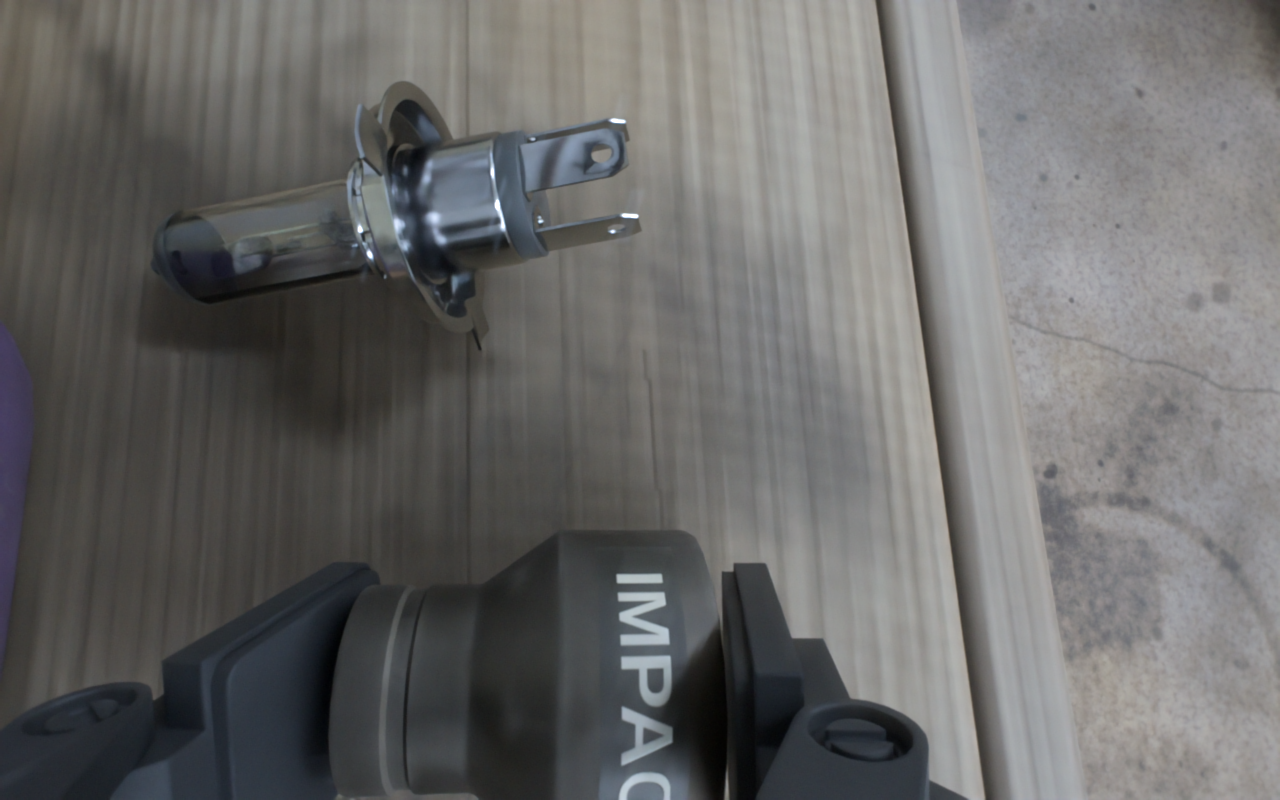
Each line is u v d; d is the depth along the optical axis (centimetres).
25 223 13.1
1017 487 14.2
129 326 12.9
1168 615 110.7
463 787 9.1
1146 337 120.7
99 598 11.9
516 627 8.9
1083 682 107.0
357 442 12.9
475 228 10.8
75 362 12.7
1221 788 106.0
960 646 13.4
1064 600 109.3
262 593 12.2
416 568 12.6
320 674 9.5
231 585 12.2
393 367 13.3
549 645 8.5
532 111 14.7
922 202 15.4
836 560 13.5
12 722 6.8
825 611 13.2
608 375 13.7
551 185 10.6
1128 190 126.5
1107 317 120.6
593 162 10.5
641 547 9.7
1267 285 125.5
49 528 12.1
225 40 14.3
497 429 13.3
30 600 11.8
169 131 13.7
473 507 12.9
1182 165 128.9
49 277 12.9
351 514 12.7
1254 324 123.6
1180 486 115.6
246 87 14.1
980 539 13.9
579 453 13.3
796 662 7.0
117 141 13.6
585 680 8.2
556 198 14.4
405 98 10.9
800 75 15.6
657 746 8.1
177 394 12.7
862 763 5.7
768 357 14.2
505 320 13.7
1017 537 14.0
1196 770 106.2
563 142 10.7
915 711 13.0
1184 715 107.7
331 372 13.1
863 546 13.6
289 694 8.8
